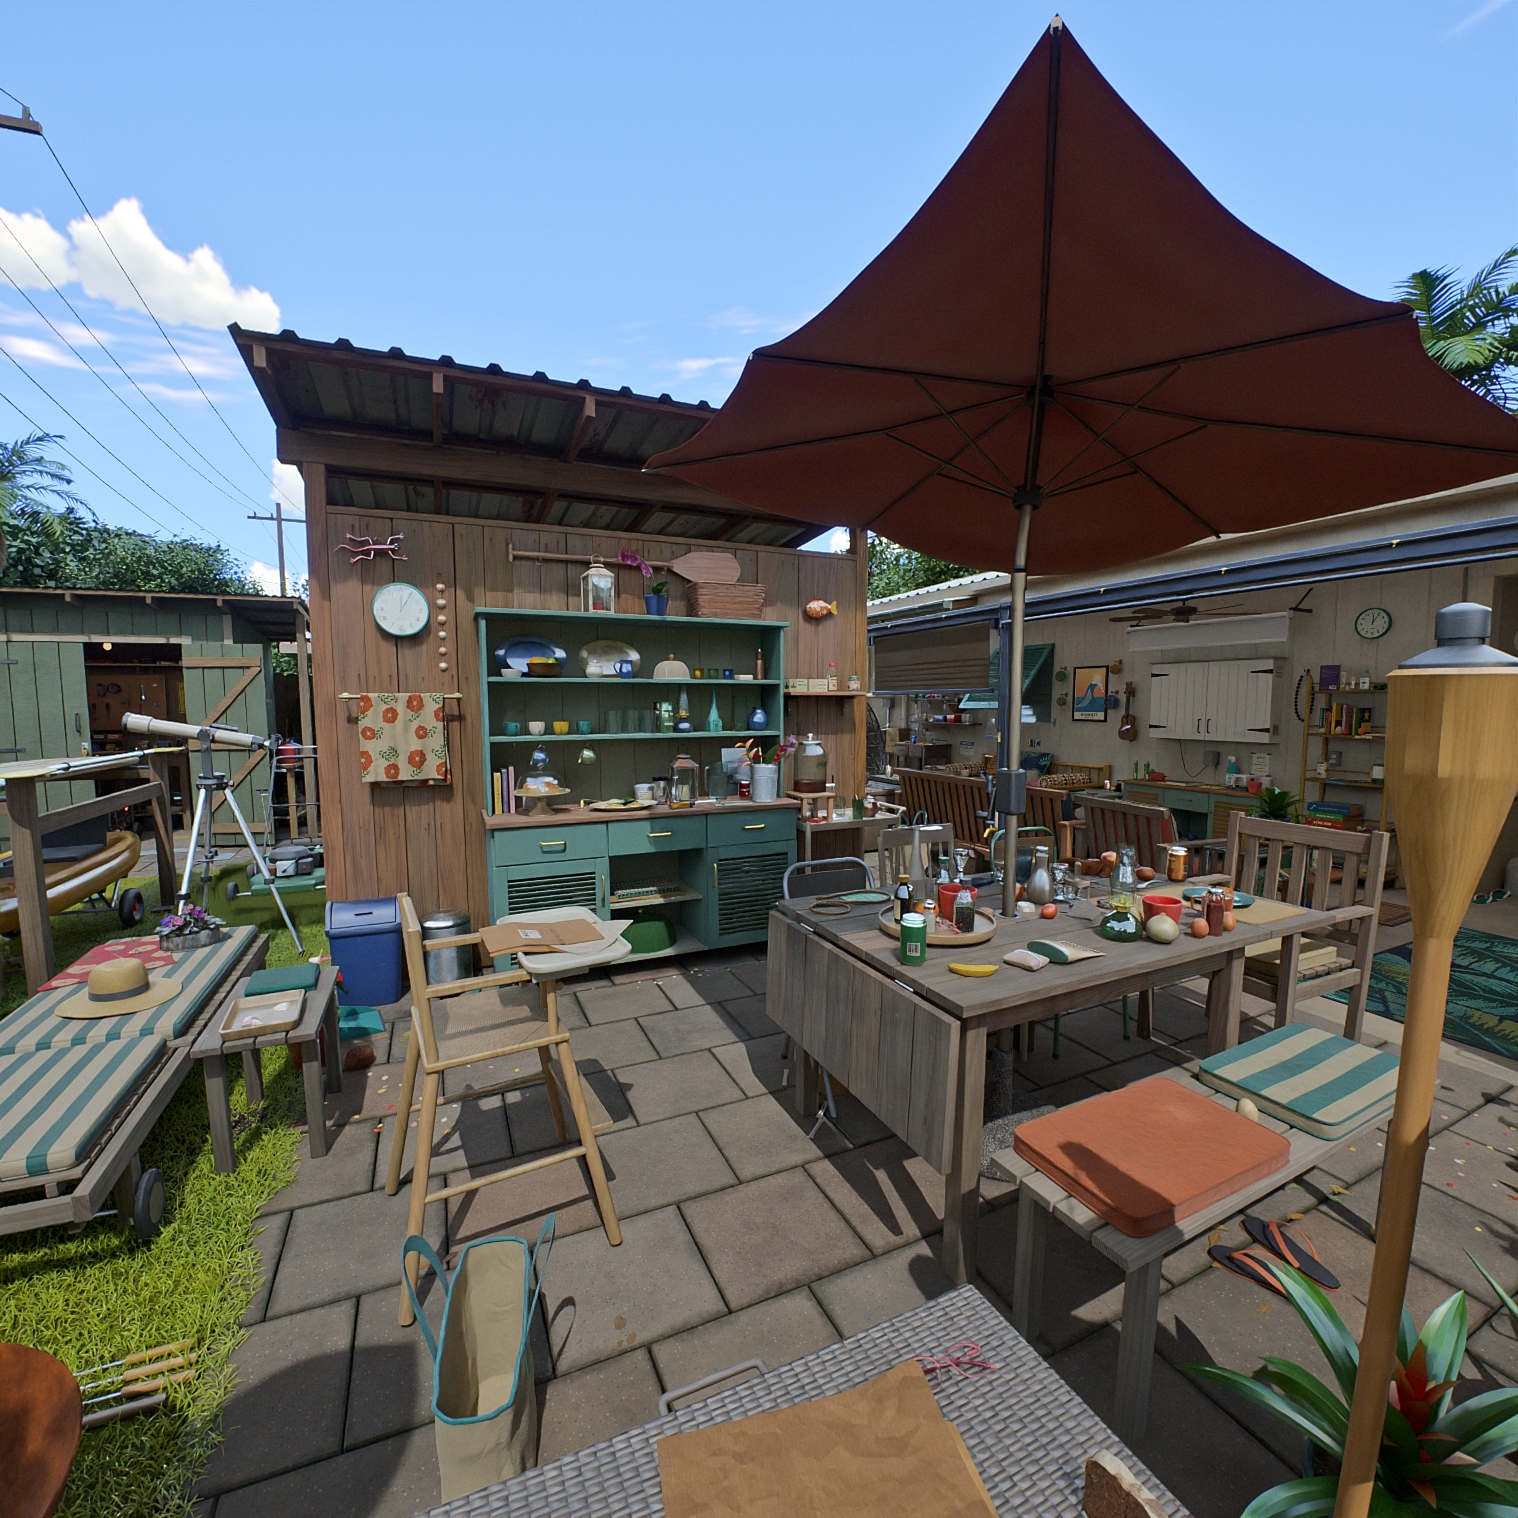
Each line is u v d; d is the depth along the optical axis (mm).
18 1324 1493
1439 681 566
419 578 3393
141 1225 1710
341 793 3331
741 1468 765
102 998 2306
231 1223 1819
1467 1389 1336
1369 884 2520
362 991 3180
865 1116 2360
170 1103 2376
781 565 4194
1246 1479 1197
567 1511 722
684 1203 1944
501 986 3307
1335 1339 1079
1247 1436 1273
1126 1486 667
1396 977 3454
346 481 4111
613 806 3500
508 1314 1392
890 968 1768
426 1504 1171
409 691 3418
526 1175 2057
